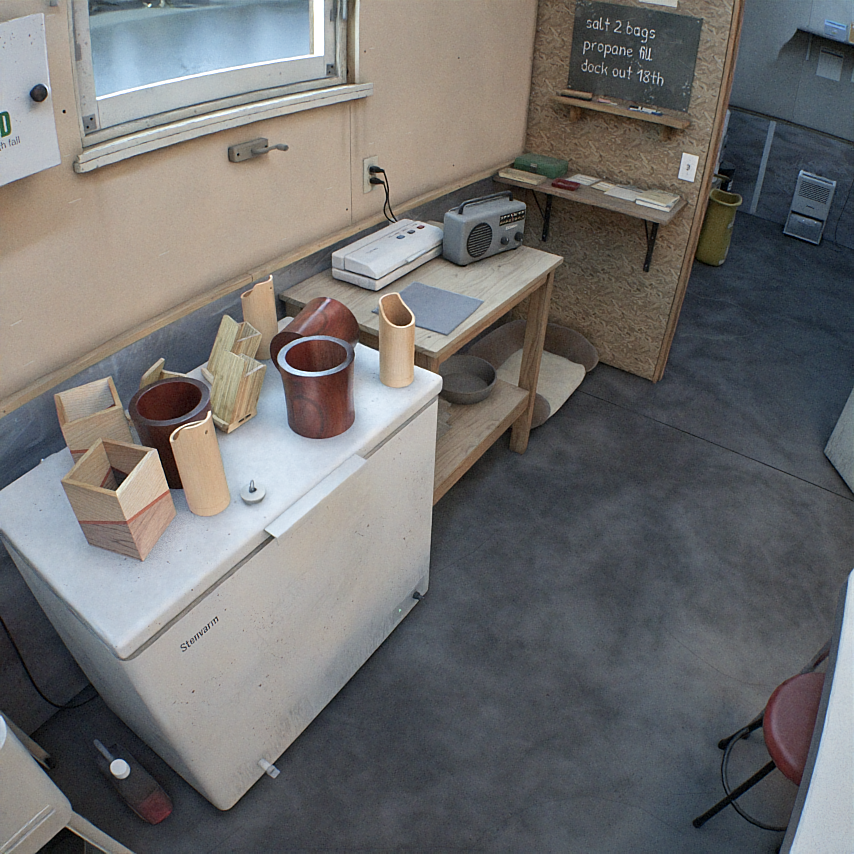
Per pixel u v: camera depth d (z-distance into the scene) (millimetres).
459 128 2322
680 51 2214
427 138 2177
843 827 761
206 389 1165
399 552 1699
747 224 5240
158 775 1479
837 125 4619
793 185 5113
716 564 2166
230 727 1273
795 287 4198
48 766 1429
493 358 2943
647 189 2613
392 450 1446
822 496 2462
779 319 3757
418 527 1745
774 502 2429
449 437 2181
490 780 1546
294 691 1472
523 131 2764
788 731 1190
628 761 1587
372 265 1788
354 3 1628
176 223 1446
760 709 1699
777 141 4994
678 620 1973
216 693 1182
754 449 2699
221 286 1632
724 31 2077
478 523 2298
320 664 1541
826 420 2905
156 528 1060
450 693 1755
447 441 2164
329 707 1698
